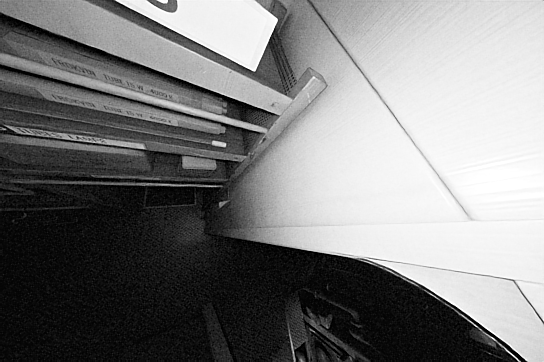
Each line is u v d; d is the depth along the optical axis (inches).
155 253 54.19
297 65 12.56
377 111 6.88
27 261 40.20
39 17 4.85
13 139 12.56
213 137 16.27
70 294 41.35
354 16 8.20
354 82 7.96
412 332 57.05
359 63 7.81
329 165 9.06
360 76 7.73
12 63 5.73
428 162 5.46
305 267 84.08
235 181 27.05
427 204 5.26
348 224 7.77
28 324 36.48
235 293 61.37
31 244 41.69
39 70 6.07
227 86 8.06
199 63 6.77
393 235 5.82
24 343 35.23
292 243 11.23
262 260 73.26
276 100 9.42
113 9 5.65
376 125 6.88
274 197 14.56
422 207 5.37
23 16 4.79
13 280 37.99
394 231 5.80
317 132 10.09
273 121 11.78
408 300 63.34
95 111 11.49
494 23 4.29
